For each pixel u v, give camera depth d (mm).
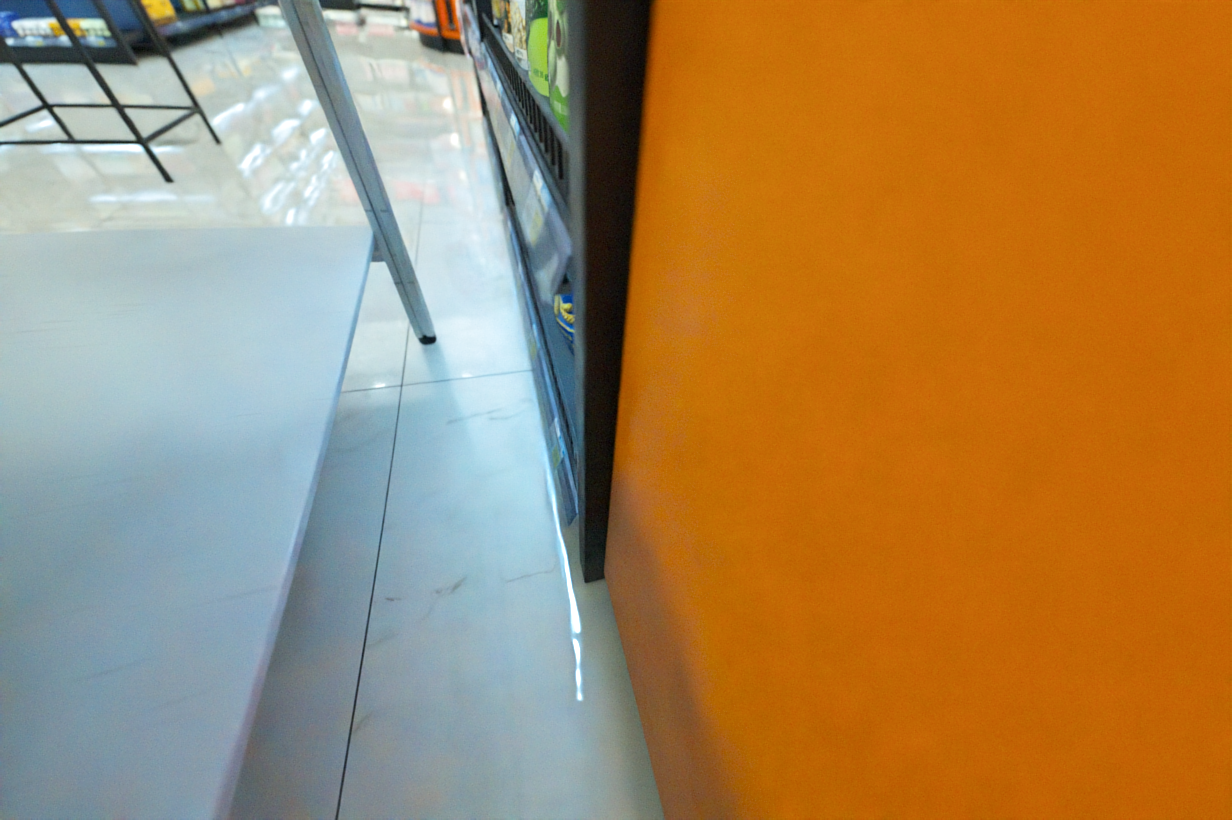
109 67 2308
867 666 82
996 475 54
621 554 331
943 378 58
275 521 325
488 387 782
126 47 2299
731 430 118
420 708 436
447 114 2216
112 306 499
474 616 498
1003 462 53
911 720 75
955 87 52
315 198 1332
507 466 655
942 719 69
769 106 84
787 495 97
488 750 416
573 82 159
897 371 65
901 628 73
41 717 239
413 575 528
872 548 76
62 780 222
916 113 57
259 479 350
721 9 95
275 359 455
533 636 487
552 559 553
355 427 692
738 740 154
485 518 589
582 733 429
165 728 238
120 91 1993
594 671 467
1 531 309
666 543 201
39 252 568
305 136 1755
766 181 88
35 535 308
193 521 322
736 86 93
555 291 242
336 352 470
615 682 461
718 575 145
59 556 299
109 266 557
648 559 243
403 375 790
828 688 96
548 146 322
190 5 3142
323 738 417
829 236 74
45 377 415
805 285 81
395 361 816
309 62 531
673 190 132
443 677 455
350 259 619
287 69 2633
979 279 53
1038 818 57
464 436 693
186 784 224
